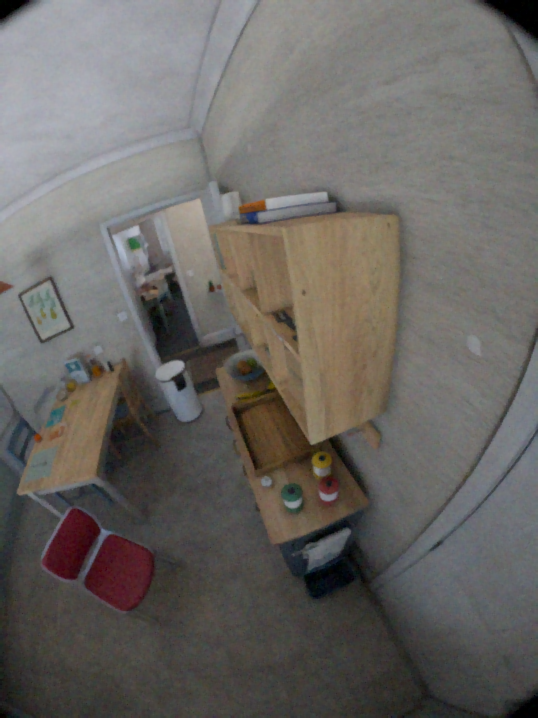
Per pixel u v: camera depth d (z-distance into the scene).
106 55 0.350
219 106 0.945
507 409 0.276
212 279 3.501
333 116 0.378
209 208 1.582
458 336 0.350
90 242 1.813
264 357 0.958
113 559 1.112
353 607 1.031
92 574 1.013
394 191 0.358
